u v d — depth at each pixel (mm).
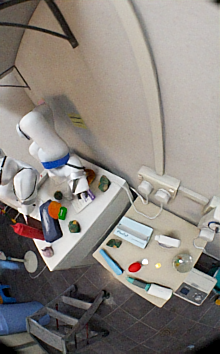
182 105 160
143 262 450
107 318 654
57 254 432
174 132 219
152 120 217
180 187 340
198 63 85
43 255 411
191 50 76
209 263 693
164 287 335
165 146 270
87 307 635
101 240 610
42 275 1191
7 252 1617
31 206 364
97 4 59
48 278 1147
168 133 233
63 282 1077
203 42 54
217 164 186
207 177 233
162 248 460
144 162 393
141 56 120
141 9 52
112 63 170
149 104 191
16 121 595
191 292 372
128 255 498
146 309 636
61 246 452
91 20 94
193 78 109
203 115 144
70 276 1118
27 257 1403
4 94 456
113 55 153
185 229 466
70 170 434
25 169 360
